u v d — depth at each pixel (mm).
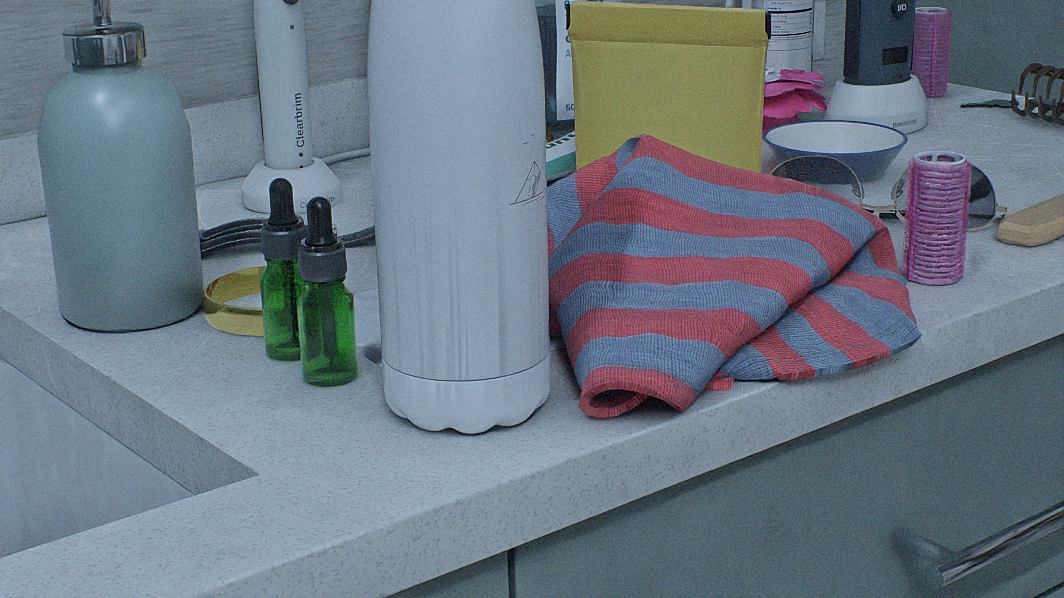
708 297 721
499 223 643
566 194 822
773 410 723
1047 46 1279
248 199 991
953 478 845
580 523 683
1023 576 911
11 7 961
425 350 659
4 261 910
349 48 1111
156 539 595
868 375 759
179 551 586
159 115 776
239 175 1066
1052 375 878
